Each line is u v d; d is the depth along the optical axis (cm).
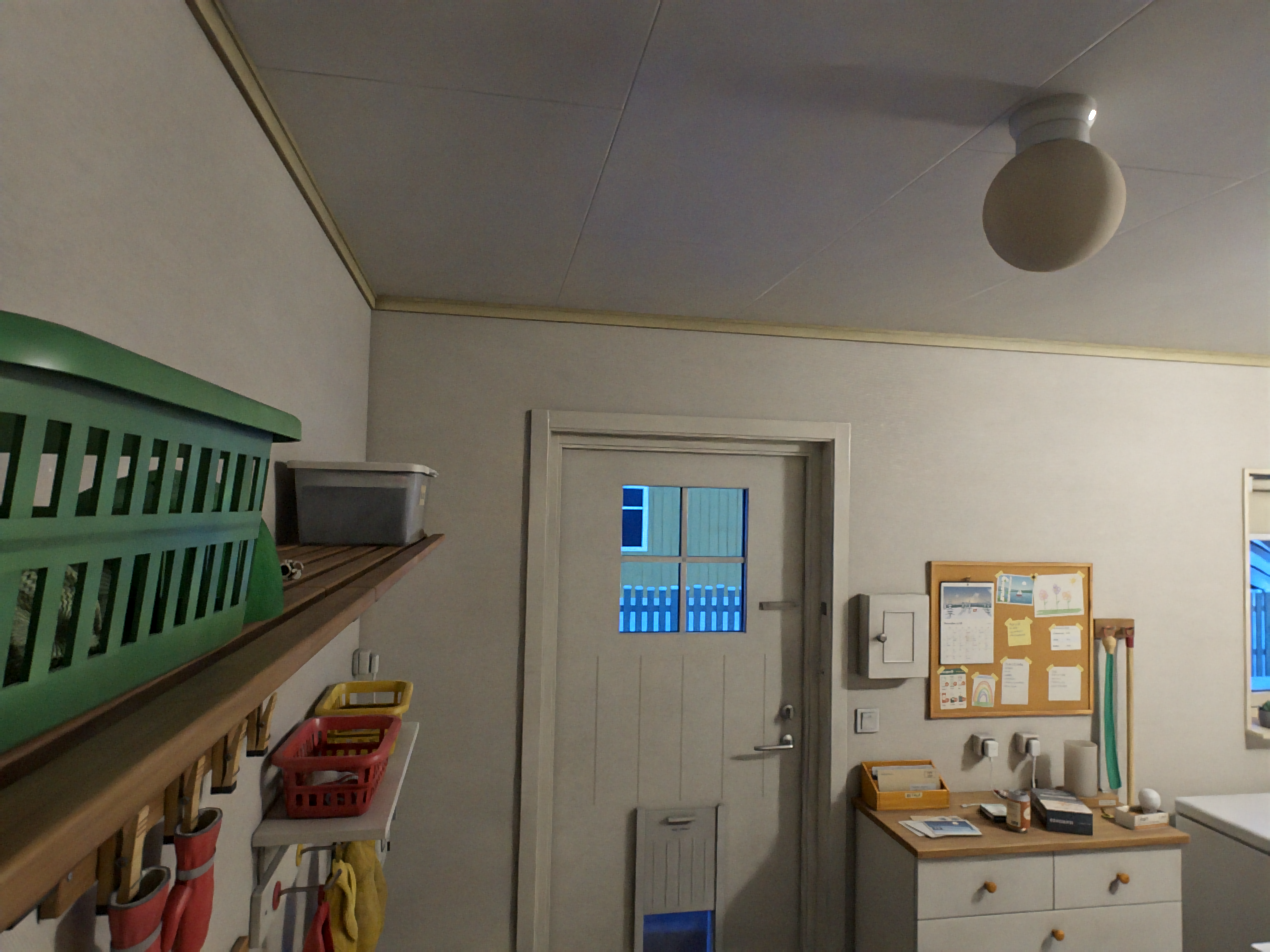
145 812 78.8
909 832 242.9
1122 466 296.0
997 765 282.4
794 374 273.5
